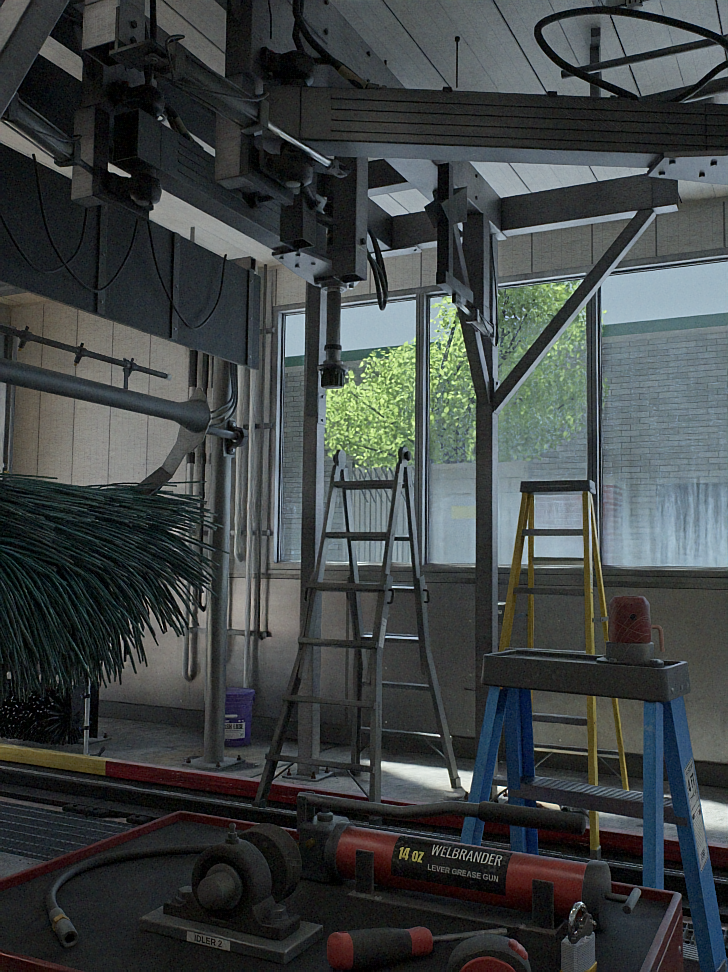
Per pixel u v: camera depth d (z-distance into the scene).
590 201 5.080
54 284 4.124
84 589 5.120
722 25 3.936
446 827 4.493
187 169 3.536
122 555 5.297
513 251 6.377
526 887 0.942
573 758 5.882
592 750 4.135
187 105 3.853
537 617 6.107
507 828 4.324
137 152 3.288
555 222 5.161
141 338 7.802
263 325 7.175
